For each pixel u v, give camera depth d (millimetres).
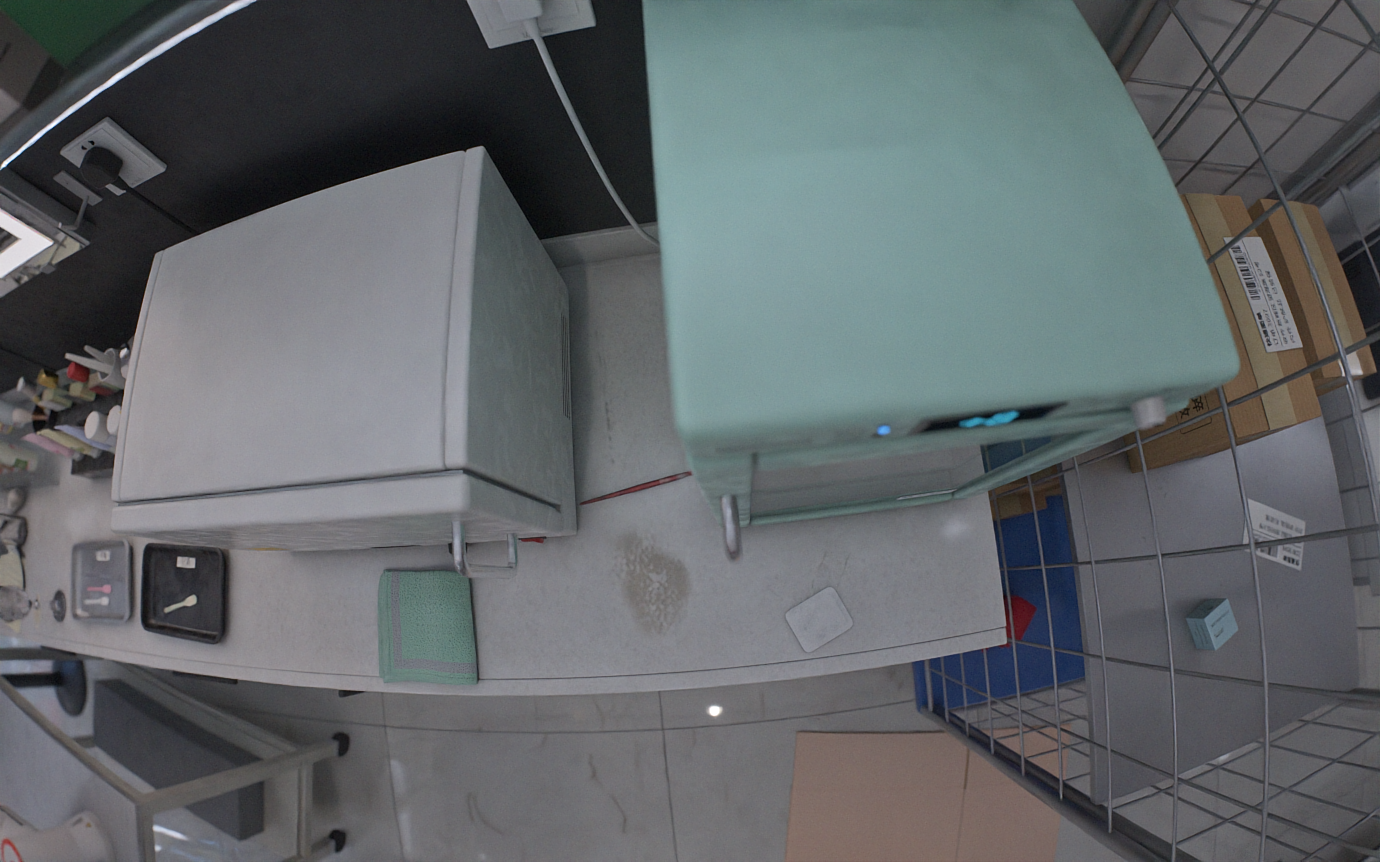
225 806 1057
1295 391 418
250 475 388
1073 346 221
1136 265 228
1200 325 219
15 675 1212
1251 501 567
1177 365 215
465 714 1397
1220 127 487
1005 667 1173
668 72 272
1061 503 1250
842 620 593
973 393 221
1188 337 218
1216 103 451
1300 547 543
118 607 657
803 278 237
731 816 1291
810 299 235
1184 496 581
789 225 244
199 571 661
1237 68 396
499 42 381
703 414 226
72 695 1430
